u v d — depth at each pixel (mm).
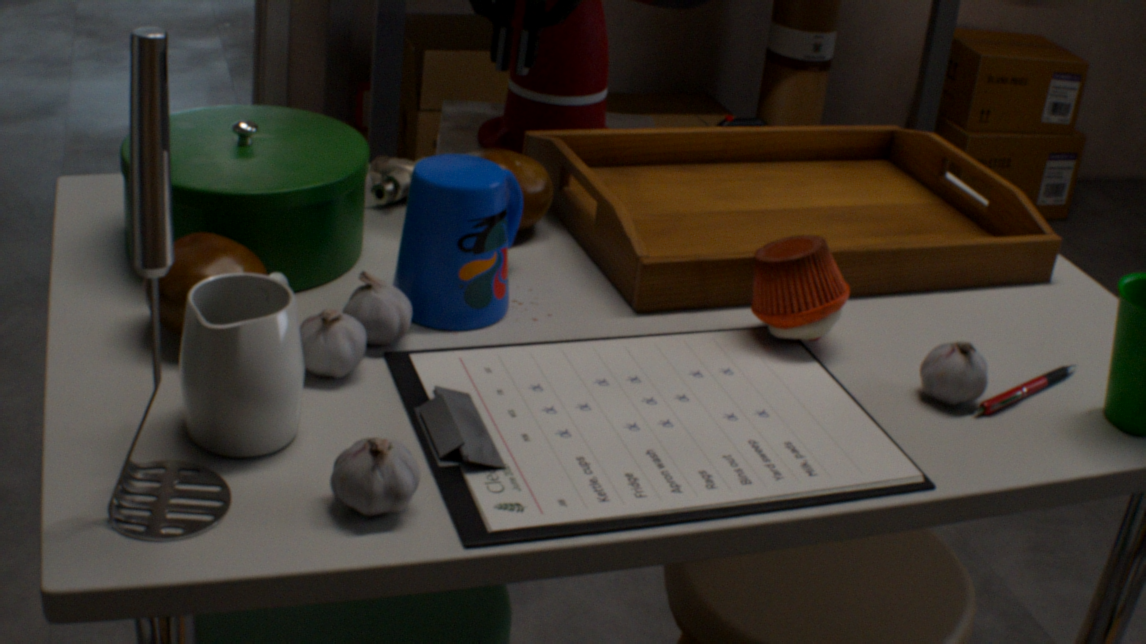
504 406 906
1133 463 924
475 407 898
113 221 1113
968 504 876
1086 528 2167
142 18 4269
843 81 3379
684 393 945
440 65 2527
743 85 3297
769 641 1173
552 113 1821
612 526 799
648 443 882
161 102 661
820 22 2906
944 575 1278
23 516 1910
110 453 813
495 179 980
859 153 1407
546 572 787
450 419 862
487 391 921
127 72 3762
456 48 2788
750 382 969
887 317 1098
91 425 838
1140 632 1921
